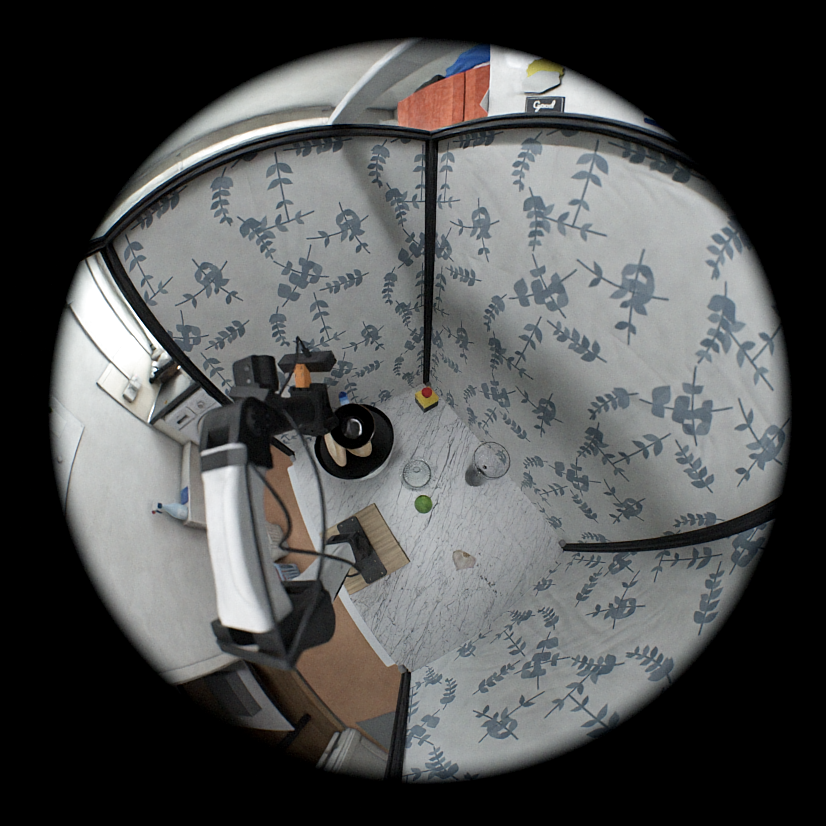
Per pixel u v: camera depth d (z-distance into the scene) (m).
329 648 0.676
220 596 0.079
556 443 0.379
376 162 0.195
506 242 0.252
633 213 0.082
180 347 0.216
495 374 0.462
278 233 0.217
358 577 0.429
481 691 0.144
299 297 0.331
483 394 0.545
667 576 0.108
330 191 0.207
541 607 0.300
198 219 0.109
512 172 0.156
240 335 0.299
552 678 0.104
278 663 0.058
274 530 1.109
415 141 0.179
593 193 0.102
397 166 0.215
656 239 0.078
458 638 0.338
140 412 0.528
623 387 0.206
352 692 0.477
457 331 0.505
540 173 0.131
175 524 0.532
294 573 0.920
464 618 0.373
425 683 0.215
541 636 0.213
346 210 0.250
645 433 0.191
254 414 0.171
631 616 0.110
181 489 0.701
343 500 0.572
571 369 0.279
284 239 0.231
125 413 0.403
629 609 0.124
